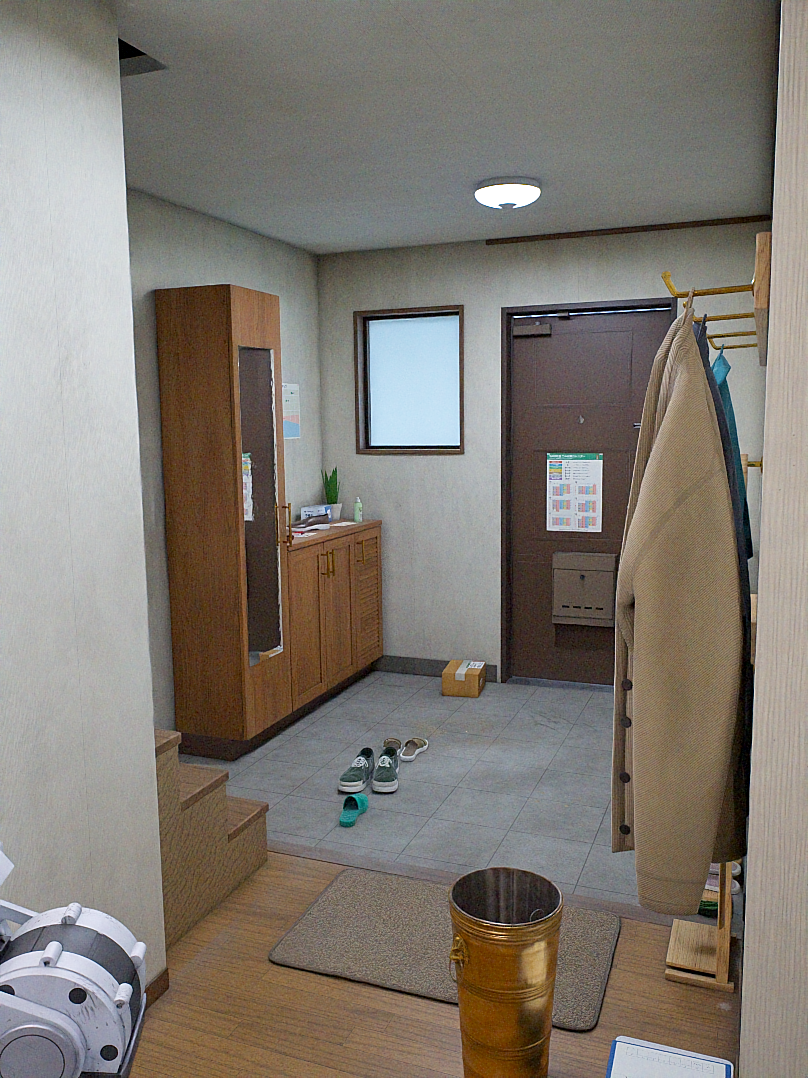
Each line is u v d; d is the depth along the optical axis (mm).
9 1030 441
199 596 3873
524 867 2963
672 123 2893
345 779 3564
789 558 586
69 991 451
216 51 2284
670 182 3625
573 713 4496
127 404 2124
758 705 605
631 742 1200
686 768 1096
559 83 2534
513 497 4977
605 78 2501
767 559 591
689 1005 2258
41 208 1852
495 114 2785
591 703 4649
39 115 1837
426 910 2699
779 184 560
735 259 4314
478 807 3424
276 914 2700
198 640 3904
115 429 2088
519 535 4992
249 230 4430
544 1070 1839
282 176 3459
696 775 1094
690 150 3191
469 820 3314
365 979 2364
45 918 499
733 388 4391
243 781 3701
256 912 2713
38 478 1871
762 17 2130
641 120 2860
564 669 4996
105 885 2114
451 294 4852
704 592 1091
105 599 2078
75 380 1961
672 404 1096
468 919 1759
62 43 1889
